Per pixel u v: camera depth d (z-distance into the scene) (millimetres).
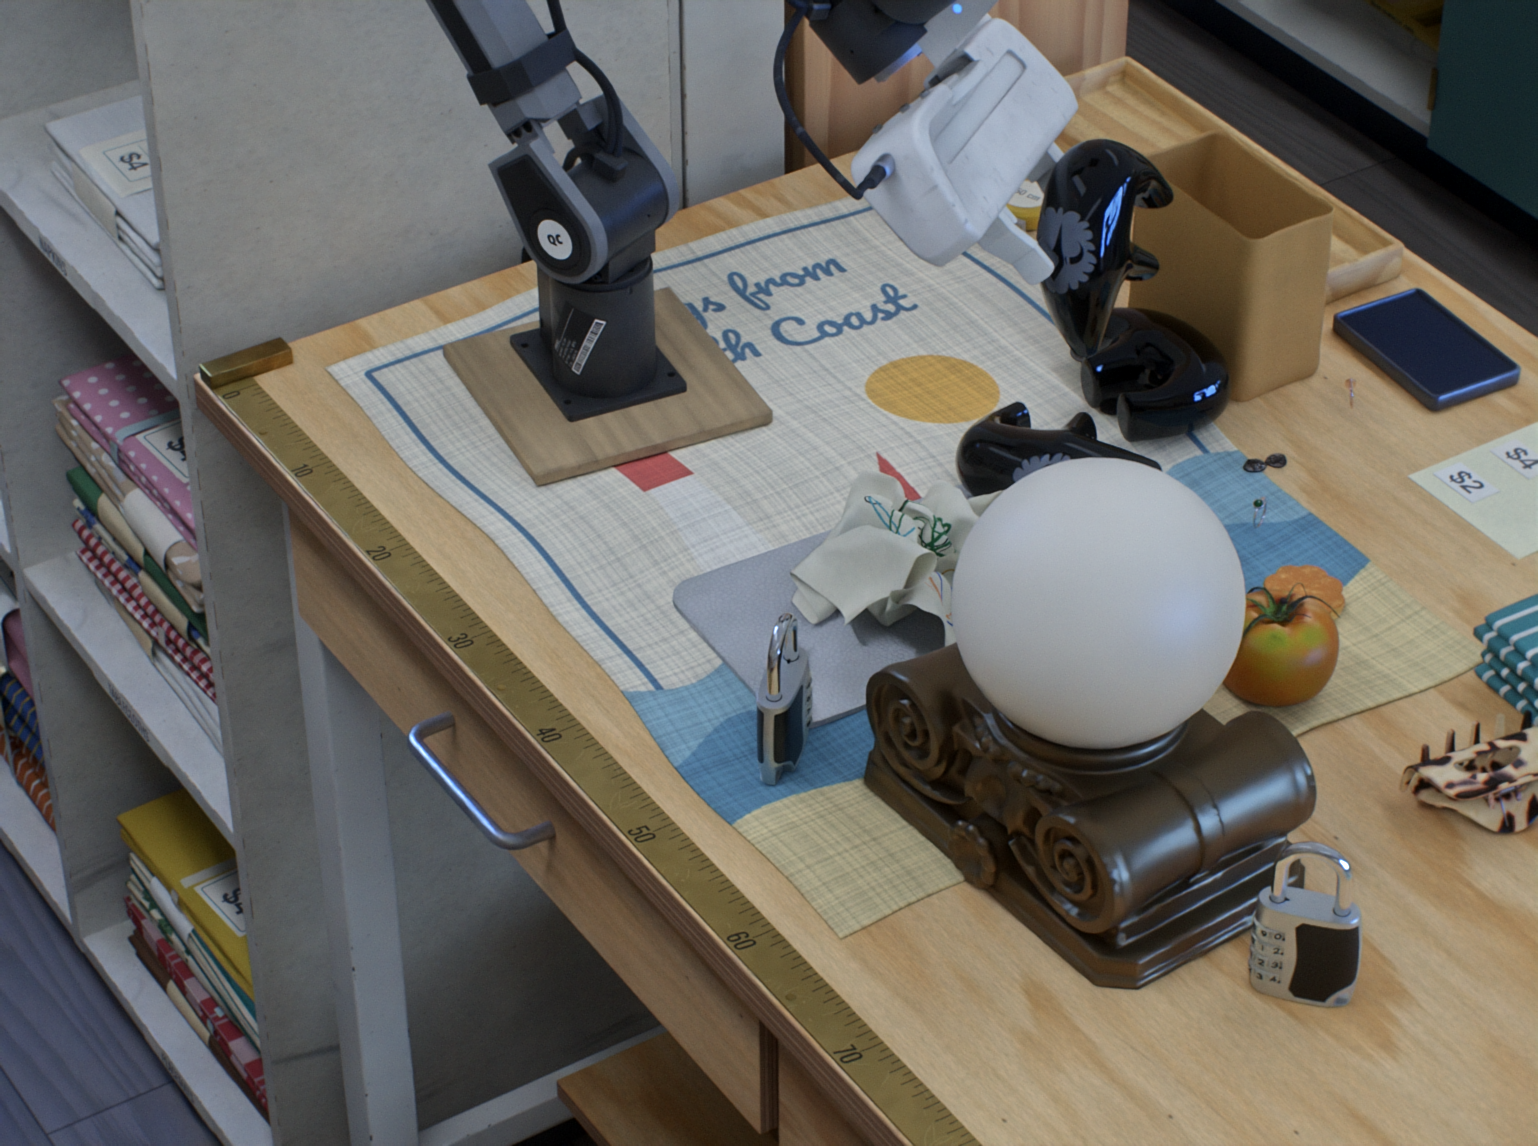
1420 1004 1891
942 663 1968
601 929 2142
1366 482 2252
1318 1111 1831
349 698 2485
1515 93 3963
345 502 2239
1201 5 4520
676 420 2289
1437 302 2388
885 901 1954
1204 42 4508
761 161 2573
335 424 2308
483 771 2220
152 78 2264
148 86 2270
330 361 2364
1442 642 2125
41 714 3008
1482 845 1988
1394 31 4307
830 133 2598
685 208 2561
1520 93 3956
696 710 2082
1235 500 2235
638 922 2089
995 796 1938
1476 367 2333
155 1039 3056
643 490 2249
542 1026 2926
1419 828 1999
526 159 2205
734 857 1984
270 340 2362
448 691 2225
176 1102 3092
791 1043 1894
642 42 2461
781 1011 1892
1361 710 2077
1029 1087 1846
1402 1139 1816
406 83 2372
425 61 2371
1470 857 1980
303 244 2394
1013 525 1857
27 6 2652
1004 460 2193
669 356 2345
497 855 2795
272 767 2620
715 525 2220
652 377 2315
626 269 2260
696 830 2002
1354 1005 1891
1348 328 2365
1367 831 1997
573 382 2299
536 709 2081
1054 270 2049
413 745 2210
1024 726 1887
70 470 2800
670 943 2059
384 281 2447
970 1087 1846
